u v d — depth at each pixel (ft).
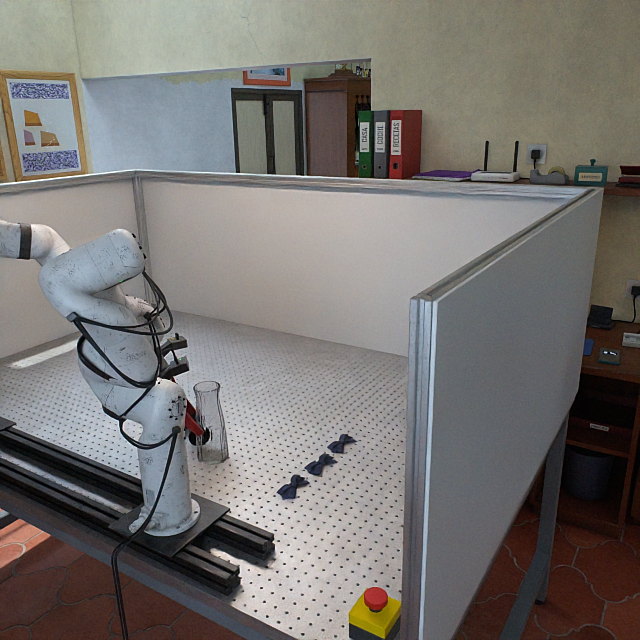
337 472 4.980
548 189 5.834
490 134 9.326
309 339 7.935
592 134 8.591
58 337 8.167
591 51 8.314
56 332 8.129
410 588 2.892
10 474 4.808
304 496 4.676
